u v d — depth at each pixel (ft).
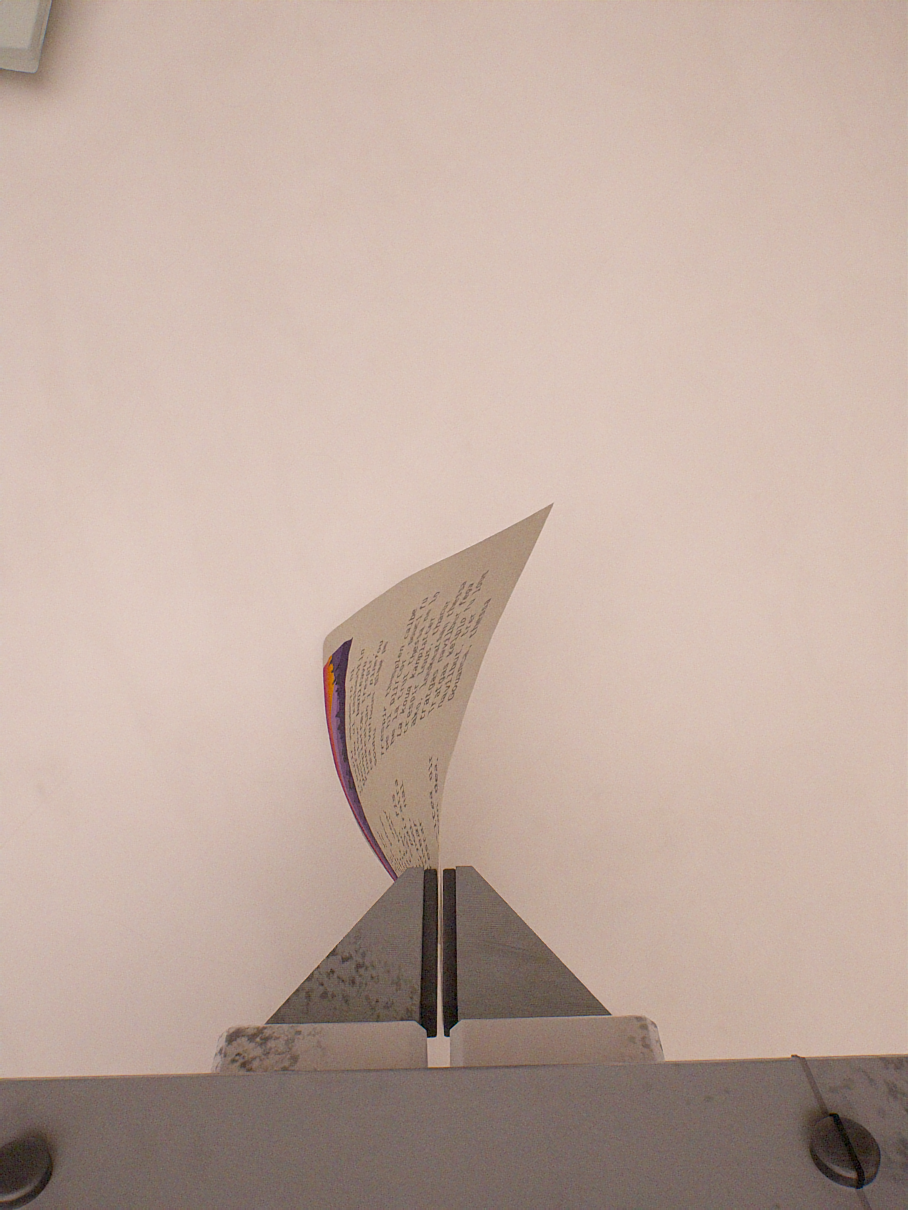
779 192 1.019
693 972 0.956
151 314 0.922
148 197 0.928
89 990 0.877
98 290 0.916
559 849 0.945
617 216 0.993
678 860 0.961
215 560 0.916
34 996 0.871
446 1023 0.423
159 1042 0.883
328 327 0.944
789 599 0.993
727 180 1.012
